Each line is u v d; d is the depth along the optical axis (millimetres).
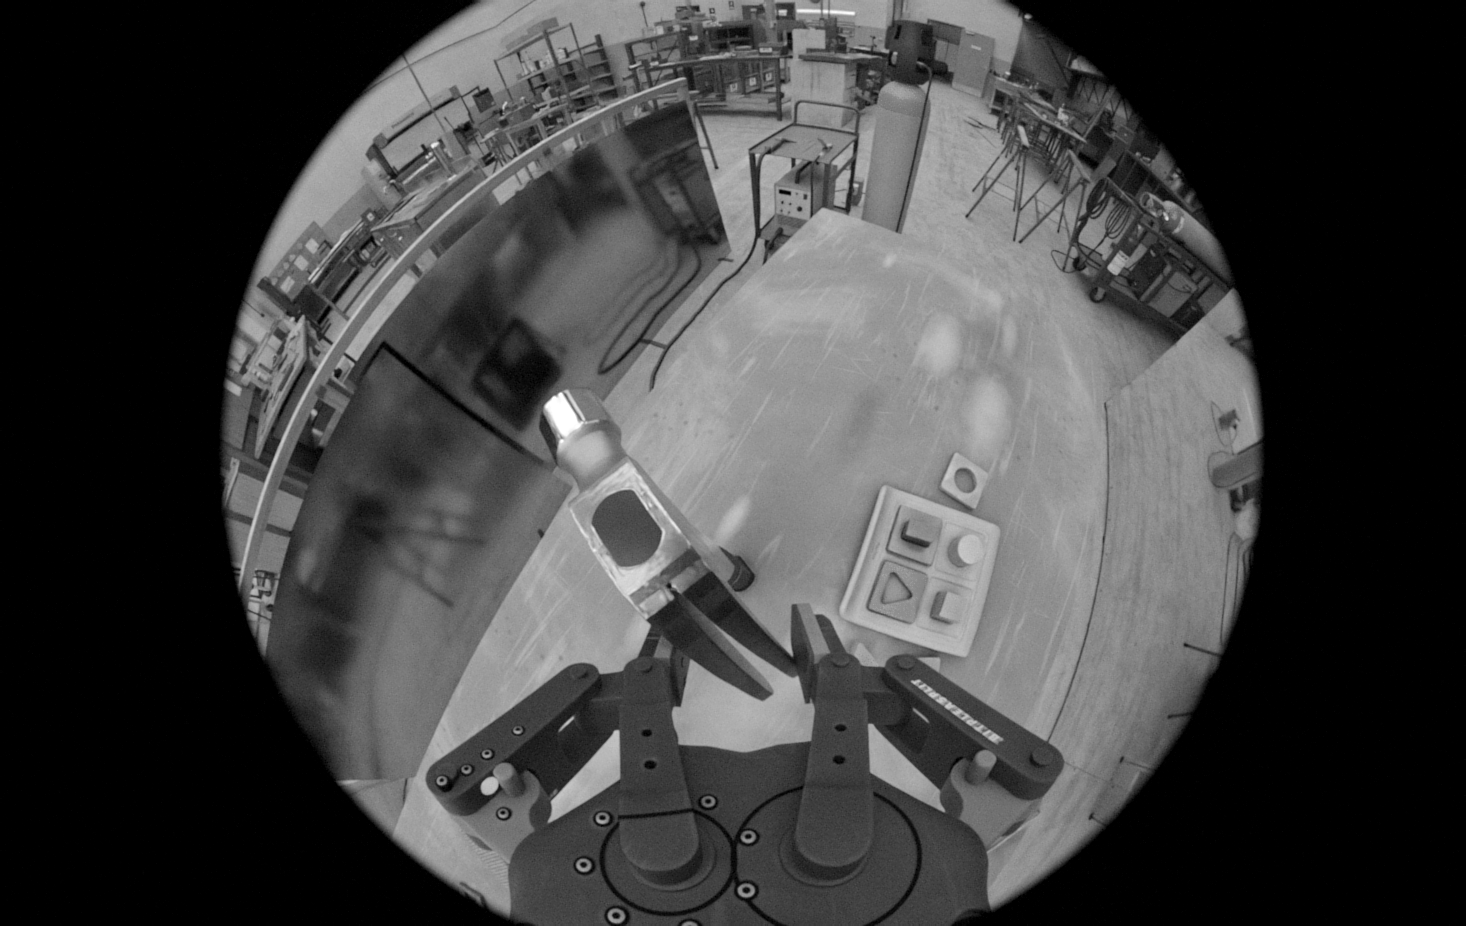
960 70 4464
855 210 2010
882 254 597
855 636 358
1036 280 1680
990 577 349
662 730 57
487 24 2467
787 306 553
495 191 3268
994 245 1829
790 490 433
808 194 1387
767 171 2343
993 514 391
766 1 2506
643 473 114
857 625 362
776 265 599
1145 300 1275
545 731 56
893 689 75
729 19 4506
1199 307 1019
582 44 3445
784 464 447
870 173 1211
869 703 78
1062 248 1848
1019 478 405
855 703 63
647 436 481
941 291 549
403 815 215
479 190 646
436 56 2238
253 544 280
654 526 96
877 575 373
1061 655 896
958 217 1972
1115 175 2245
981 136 3018
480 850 215
